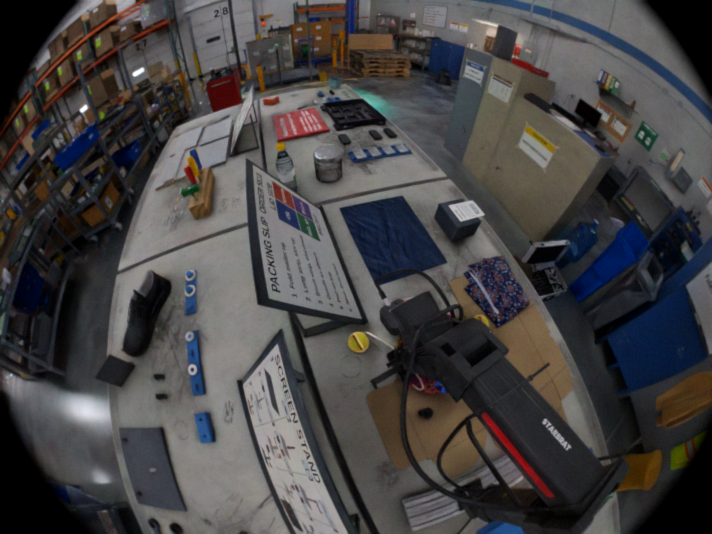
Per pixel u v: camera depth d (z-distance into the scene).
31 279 1.012
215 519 0.295
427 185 0.965
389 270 0.731
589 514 0.052
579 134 1.208
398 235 0.807
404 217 0.854
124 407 0.417
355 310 0.627
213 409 0.480
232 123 1.348
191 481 0.348
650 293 0.839
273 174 0.988
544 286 1.613
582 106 2.435
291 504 0.311
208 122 1.410
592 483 0.076
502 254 0.780
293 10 6.184
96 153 1.558
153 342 0.556
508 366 0.199
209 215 0.851
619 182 2.205
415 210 0.878
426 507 0.346
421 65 5.505
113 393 0.430
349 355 0.589
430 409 0.461
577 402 0.474
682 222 1.247
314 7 5.950
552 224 1.663
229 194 0.918
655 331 0.776
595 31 1.343
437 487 0.158
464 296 0.684
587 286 1.462
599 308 1.354
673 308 0.628
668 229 1.524
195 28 5.095
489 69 1.615
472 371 0.200
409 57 4.406
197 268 0.714
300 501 0.283
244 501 0.348
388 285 0.704
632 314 1.080
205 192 0.834
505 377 0.191
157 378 0.485
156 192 0.956
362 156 1.042
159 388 0.482
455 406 0.511
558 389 0.507
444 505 0.348
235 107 1.542
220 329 0.606
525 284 0.713
